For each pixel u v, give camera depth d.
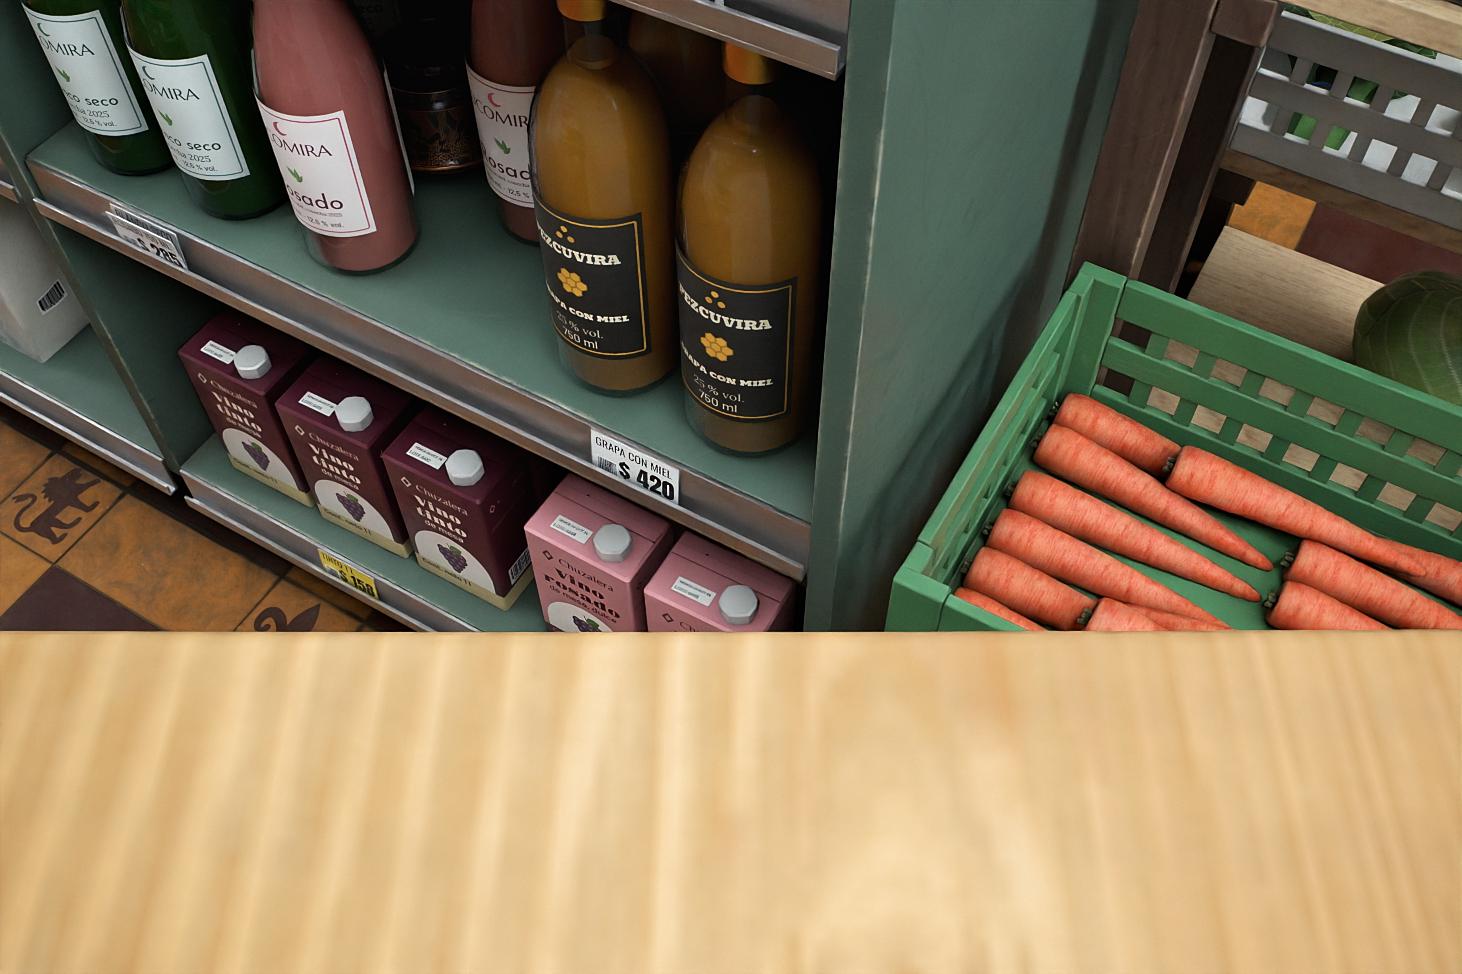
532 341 0.846
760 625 0.956
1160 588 0.855
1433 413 0.810
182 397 1.195
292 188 0.825
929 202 0.625
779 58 0.520
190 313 1.160
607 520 1.007
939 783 0.215
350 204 0.824
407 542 1.160
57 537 1.325
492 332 0.850
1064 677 0.225
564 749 0.218
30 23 0.907
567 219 0.706
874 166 0.539
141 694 0.223
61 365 1.299
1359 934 0.201
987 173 0.701
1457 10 0.667
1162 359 0.893
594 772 0.216
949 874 0.206
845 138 0.536
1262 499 0.867
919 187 0.600
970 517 0.845
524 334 0.849
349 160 0.799
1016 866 0.207
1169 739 0.219
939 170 0.618
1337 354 1.386
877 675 0.226
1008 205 0.778
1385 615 0.848
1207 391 0.891
